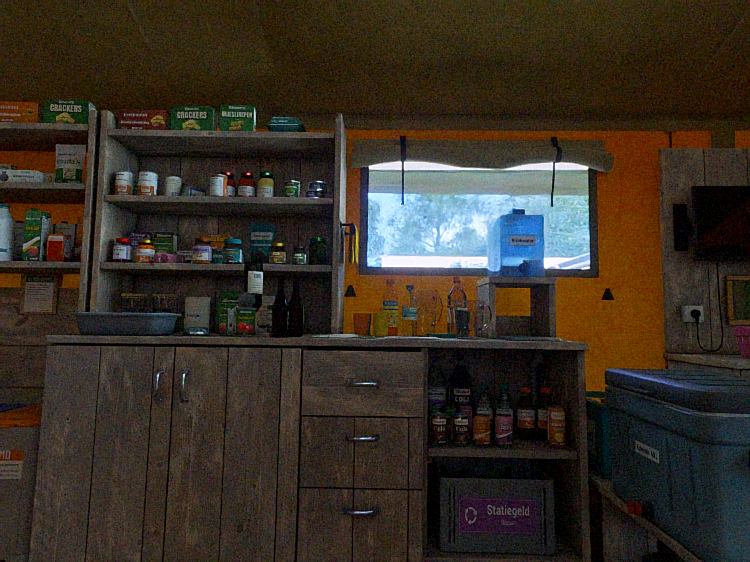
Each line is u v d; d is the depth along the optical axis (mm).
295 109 2486
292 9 1965
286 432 1791
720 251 2194
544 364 2210
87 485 1785
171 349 1821
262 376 1808
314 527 1761
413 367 1804
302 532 1761
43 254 2171
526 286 2257
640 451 1490
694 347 2277
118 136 2169
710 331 2283
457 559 1777
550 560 1775
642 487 1490
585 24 2005
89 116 2225
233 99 2430
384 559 1750
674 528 1329
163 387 1810
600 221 2441
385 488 1771
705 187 2219
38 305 2368
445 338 2010
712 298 2295
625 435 1586
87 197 2126
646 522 1465
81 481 1786
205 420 1798
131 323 1860
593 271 2419
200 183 2415
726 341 2278
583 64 2193
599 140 2467
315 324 2350
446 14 1957
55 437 1800
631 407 1528
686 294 2297
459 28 2019
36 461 1912
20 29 2088
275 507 1770
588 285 2416
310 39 2089
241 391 1805
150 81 2337
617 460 1639
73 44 2140
